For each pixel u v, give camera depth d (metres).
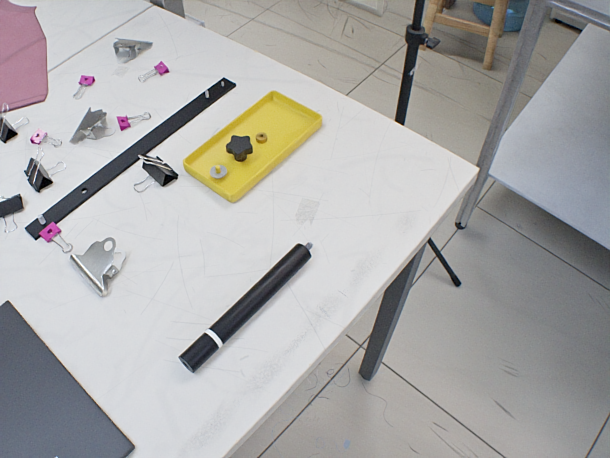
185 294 0.673
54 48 1.043
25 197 0.813
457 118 1.790
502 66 1.917
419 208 0.693
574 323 1.296
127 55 0.986
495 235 1.496
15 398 0.611
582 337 1.270
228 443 0.557
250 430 0.568
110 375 0.624
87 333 0.661
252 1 2.391
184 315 0.656
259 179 0.755
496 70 1.908
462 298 1.401
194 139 0.829
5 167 0.860
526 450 1.141
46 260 0.737
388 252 0.662
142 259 0.714
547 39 1.980
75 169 0.831
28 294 0.708
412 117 1.823
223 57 0.941
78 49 1.026
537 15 0.955
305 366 0.594
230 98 0.873
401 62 2.002
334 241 0.684
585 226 1.210
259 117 0.831
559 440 1.136
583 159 1.330
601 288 1.337
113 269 0.693
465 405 1.234
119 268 0.709
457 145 1.719
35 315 0.687
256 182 0.753
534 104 1.475
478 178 1.362
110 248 0.732
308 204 0.723
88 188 0.795
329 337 0.610
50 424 0.587
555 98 1.477
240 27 2.281
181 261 0.702
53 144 0.871
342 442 1.239
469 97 1.842
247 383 0.593
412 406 1.259
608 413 1.146
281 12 2.305
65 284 0.709
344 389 1.315
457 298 1.404
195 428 0.572
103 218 0.765
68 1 1.150
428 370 1.304
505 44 1.992
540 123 1.428
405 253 0.657
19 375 0.628
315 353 0.601
